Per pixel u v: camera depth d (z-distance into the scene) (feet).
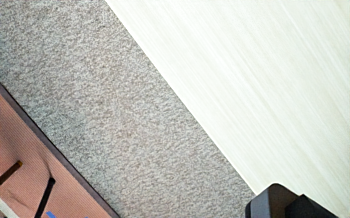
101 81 4.741
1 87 4.930
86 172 5.254
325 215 0.280
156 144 4.958
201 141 4.866
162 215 5.360
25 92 4.931
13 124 5.109
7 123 5.117
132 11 1.035
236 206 5.158
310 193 1.167
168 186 5.168
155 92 4.705
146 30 1.048
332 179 1.142
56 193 5.437
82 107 4.901
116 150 5.064
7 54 4.776
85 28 4.532
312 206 0.281
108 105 4.844
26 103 4.987
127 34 4.497
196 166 5.004
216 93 1.087
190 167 5.020
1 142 5.244
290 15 0.992
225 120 1.112
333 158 1.117
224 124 1.117
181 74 1.079
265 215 0.289
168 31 1.042
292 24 0.999
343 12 0.974
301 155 1.125
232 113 1.102
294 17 0.992
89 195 5.370
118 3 1.032
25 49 4.720
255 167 1.156
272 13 0.995
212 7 1.007
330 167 1.128
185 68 1.072
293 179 1.156
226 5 1.002
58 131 5.075
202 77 1.075
